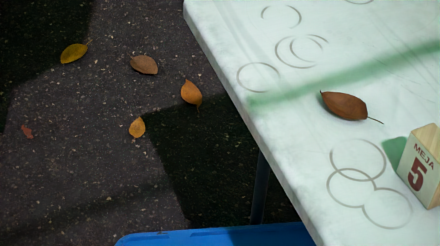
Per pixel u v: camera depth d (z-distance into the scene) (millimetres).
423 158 852
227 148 1904
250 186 1825
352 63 1048
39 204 1756
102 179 1816
